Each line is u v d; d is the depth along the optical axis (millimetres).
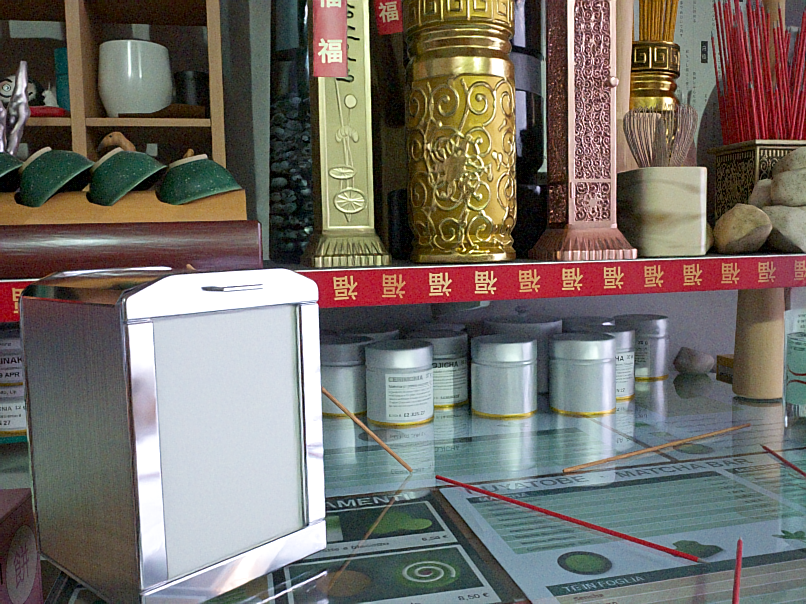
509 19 521
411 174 538
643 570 357
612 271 534
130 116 598
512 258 540
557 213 569
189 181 482
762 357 665
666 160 565
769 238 604
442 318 822
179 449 301
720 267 554
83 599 340
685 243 561
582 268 528
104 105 634
